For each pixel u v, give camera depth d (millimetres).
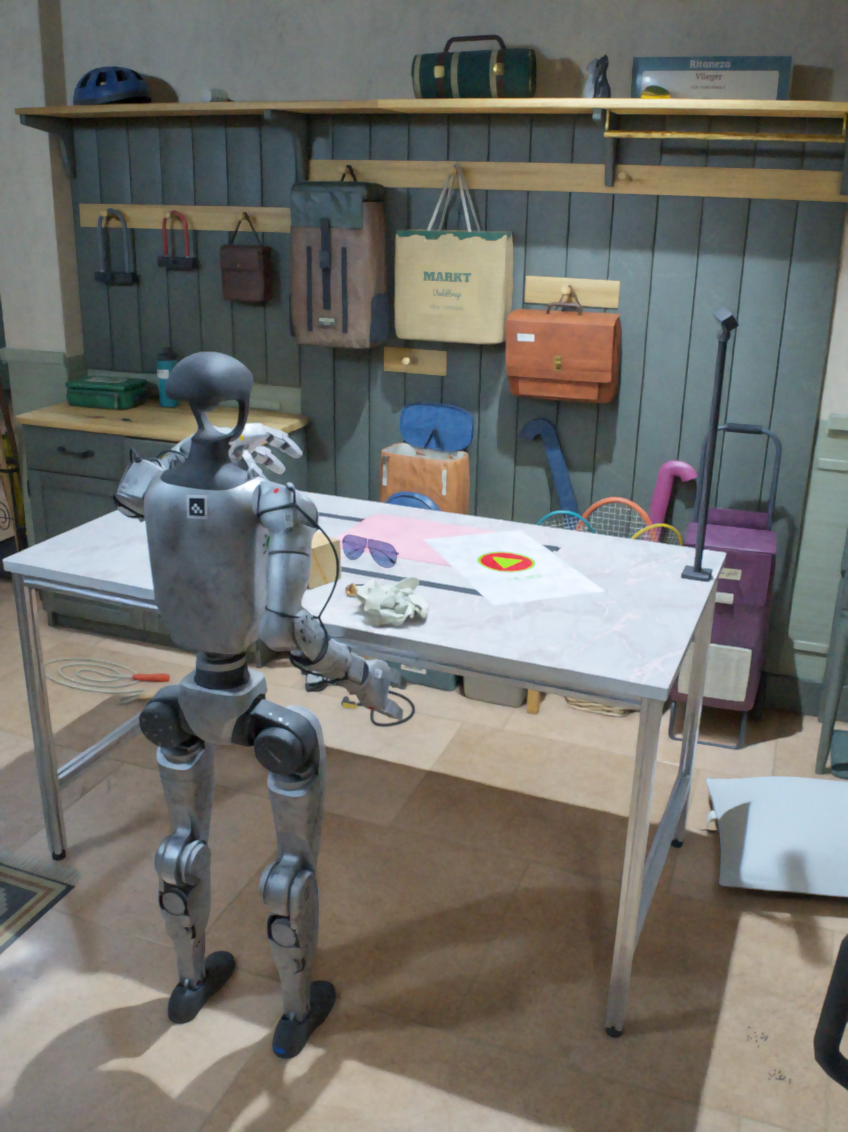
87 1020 2042
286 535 1594
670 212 2972
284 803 1836
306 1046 1998
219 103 3082
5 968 2171
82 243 3707
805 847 2416
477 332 3168
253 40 3263
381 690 1829
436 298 3178
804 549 3160
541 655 1855
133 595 2139
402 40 3100
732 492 3166
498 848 2619
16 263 3714
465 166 3134
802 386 2995
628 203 3005
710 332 3039
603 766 2998
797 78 2760
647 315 3090
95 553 2304
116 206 3605
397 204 3252
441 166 3160
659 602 2099
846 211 2822
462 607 2055
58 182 3590
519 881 2496
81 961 2200
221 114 3326
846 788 2569
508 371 3161
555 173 3047
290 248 3244
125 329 3758
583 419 3260
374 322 3223
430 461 3217
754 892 2465
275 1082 1913
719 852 2615
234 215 3456
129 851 2571
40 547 2333
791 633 3257
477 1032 2041
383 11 3092
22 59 3443
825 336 2929
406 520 2562
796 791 2567
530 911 2392
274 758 1772
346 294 3192
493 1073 1945
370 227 3125
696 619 2021
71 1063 1938
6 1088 1876
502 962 2231
